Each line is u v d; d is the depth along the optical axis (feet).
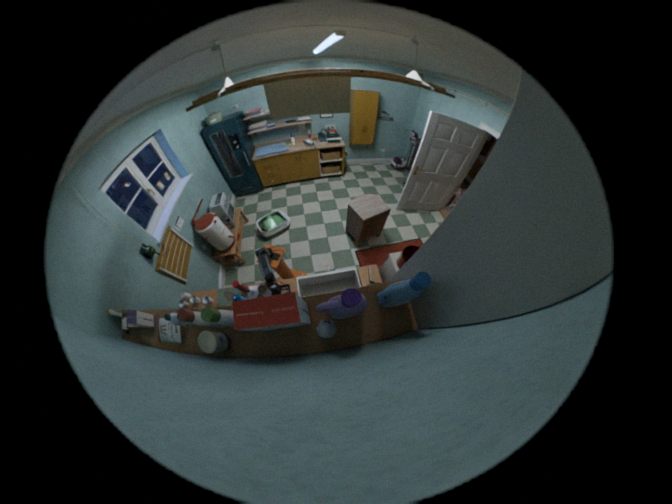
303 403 0.460
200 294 4.810
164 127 3.042
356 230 7.809
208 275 6.800
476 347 0.540
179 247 4.999
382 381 0.578
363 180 11.351
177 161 4.672
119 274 2.165
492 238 0.792
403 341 1.475
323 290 5.698
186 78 1.532
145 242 3.317
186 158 5.148
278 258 5.331
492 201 0.718
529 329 0.340
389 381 0.556
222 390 0.549
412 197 8.883
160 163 3.968
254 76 4.470
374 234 8.540
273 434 0.232
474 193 0.850
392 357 0.970
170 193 4.925
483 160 9.134
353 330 2.022
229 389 0.581
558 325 0.171
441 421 0.175
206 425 0.201
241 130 6.720
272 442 0.192
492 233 0.784
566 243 0.243
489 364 0.322
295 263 8.496
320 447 0.180
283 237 9.233
